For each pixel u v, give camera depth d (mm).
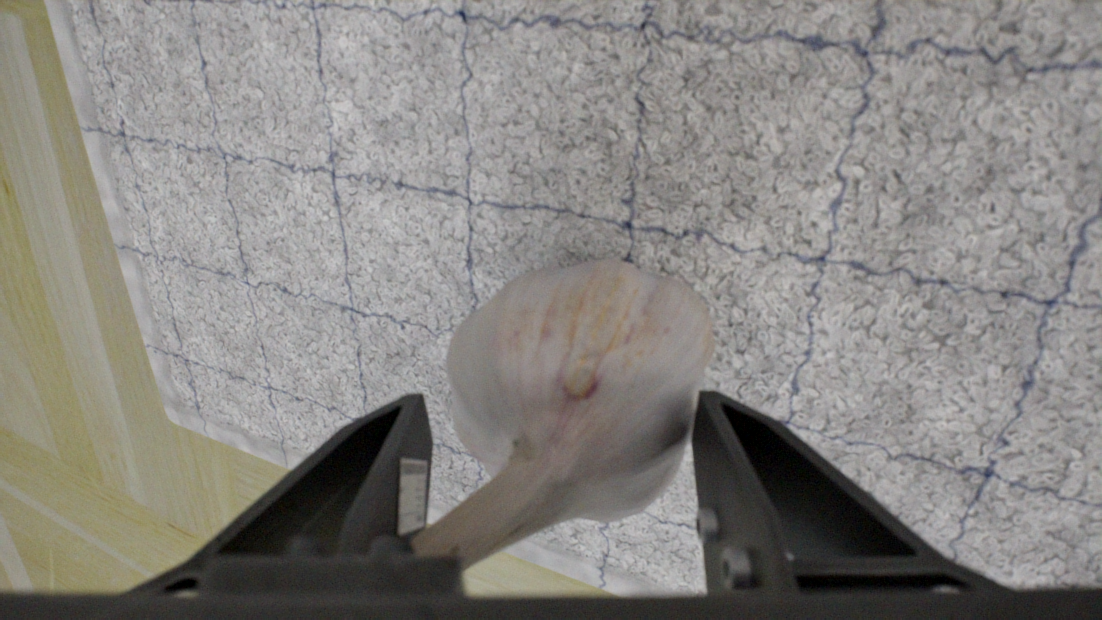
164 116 194
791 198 131
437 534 109
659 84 132
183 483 292
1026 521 138
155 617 53
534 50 140
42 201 246
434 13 145
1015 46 106
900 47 113
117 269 244
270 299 208
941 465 141
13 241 267
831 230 130
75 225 244
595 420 120
